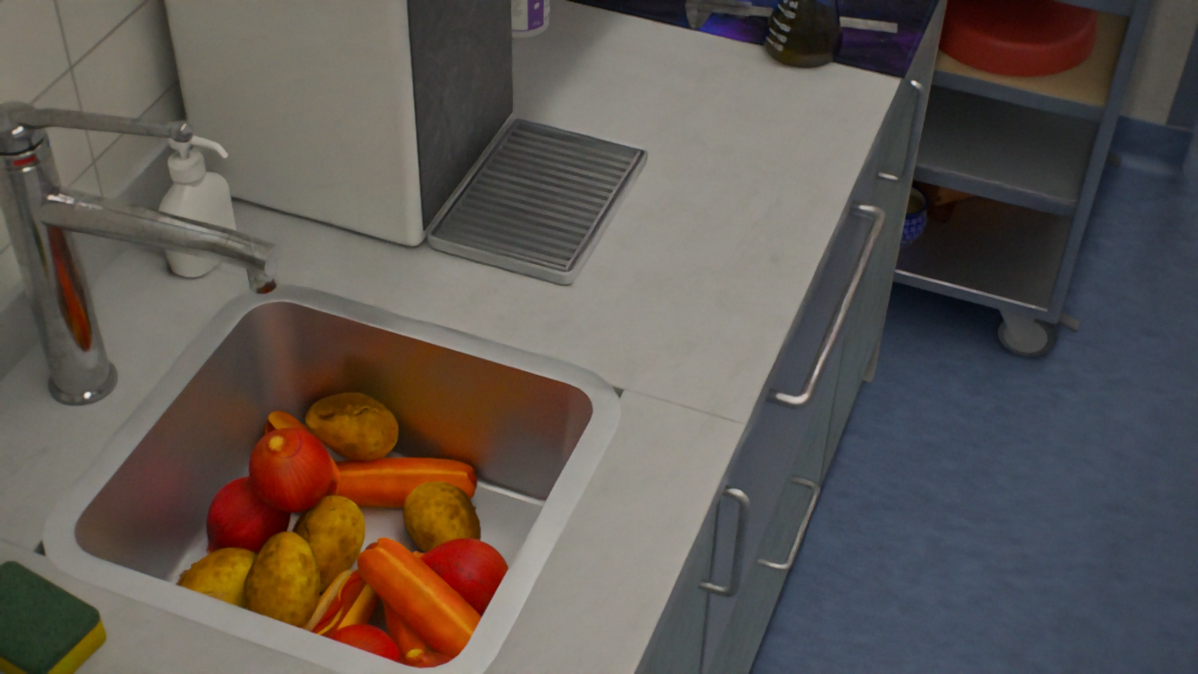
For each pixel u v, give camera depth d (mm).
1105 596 2368
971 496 2503
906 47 1782
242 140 1500
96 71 1408
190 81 1475
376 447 1472
